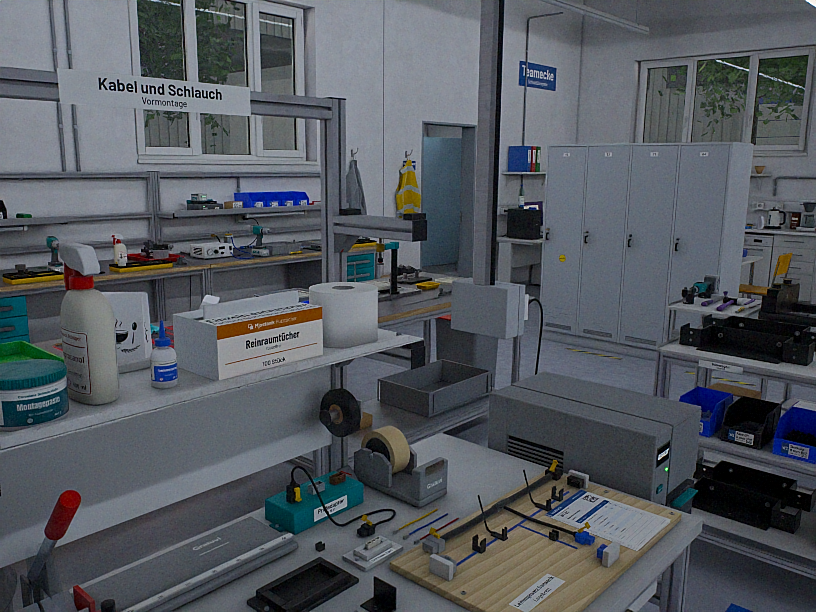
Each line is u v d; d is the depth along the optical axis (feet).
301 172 21.320
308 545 4.433
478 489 5.220
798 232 25.919
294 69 21.456
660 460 5.158
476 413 13.445
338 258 4.949
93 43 16.542
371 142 23.613
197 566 4.085
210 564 4.107
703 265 18.444
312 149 22.076
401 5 23.779
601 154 19.903
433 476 4.961
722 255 18.117
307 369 3.911
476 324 6.476
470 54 26.819
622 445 5.227
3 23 15.111
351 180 22.857
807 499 9.481
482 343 15.612
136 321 8.402
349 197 22.874
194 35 18.842
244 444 4.603
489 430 6.042
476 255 6.369
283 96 4.417
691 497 5.520
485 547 4.286
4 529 3.558
